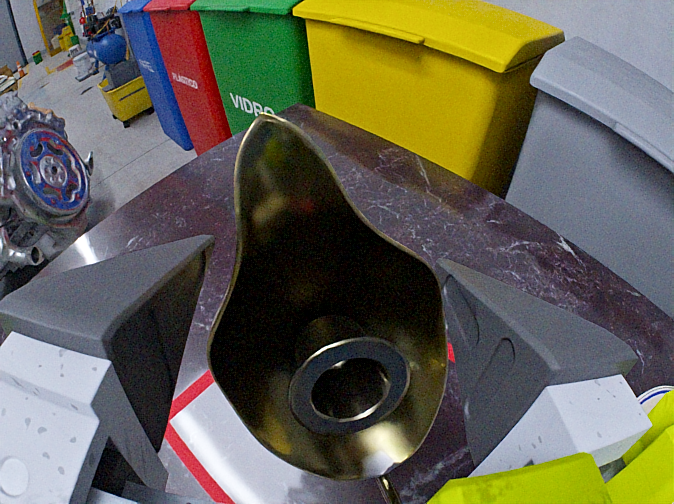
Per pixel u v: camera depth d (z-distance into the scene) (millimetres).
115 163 1823
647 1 410
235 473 249
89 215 1534
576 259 385
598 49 496
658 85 422
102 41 2582
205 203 459
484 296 73
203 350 324
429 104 571
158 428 56
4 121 812
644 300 337
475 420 66
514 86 518
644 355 289
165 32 1097
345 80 683
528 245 402
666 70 492
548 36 493
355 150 527
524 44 418
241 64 901
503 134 638
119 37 2678
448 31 457
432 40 463
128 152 1889
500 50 414
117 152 1905
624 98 330
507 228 421
